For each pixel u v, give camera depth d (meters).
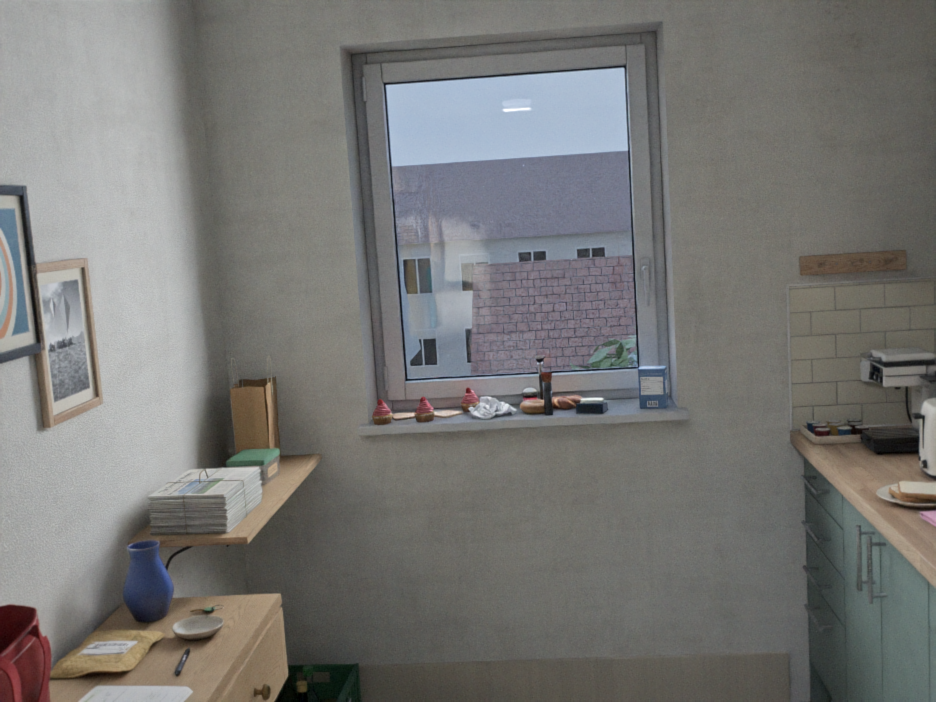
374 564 3.719
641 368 3.588
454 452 3.648
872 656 2.883
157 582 2.512
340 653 3.770
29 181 2.339
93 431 2.588
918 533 2.455
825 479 3.290
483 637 3.728
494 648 3.731
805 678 3.674
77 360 2.501
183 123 3.353
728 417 3.573
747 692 3.679
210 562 3.380
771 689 3.672
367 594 3.735
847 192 3.452
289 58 3.509
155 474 2.965
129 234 2.875
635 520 3.639
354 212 3.606
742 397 3.561
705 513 3.620
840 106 3.419
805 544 3.613
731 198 3.478
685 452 3.597
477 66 3.653
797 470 3.581
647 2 3.415
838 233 3.471
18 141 2.300
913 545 2.377
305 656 3.779
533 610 3.704
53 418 2.349
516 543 3.676
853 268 3.466
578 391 3.800
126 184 2.873
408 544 3.701
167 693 2.137
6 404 2.190
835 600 3.250
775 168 3.457
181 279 3.256
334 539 3.716
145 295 2.963
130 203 2.893
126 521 2.753
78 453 2.502
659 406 3.584
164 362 3.078
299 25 3.493
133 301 2.877
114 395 2.721
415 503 3.681
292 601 3.756
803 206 3.467
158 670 2.251
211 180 3.579
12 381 2.219
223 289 3.625
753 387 3.554
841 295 3.488
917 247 3.461
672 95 3.447
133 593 2.498
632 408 3.617
